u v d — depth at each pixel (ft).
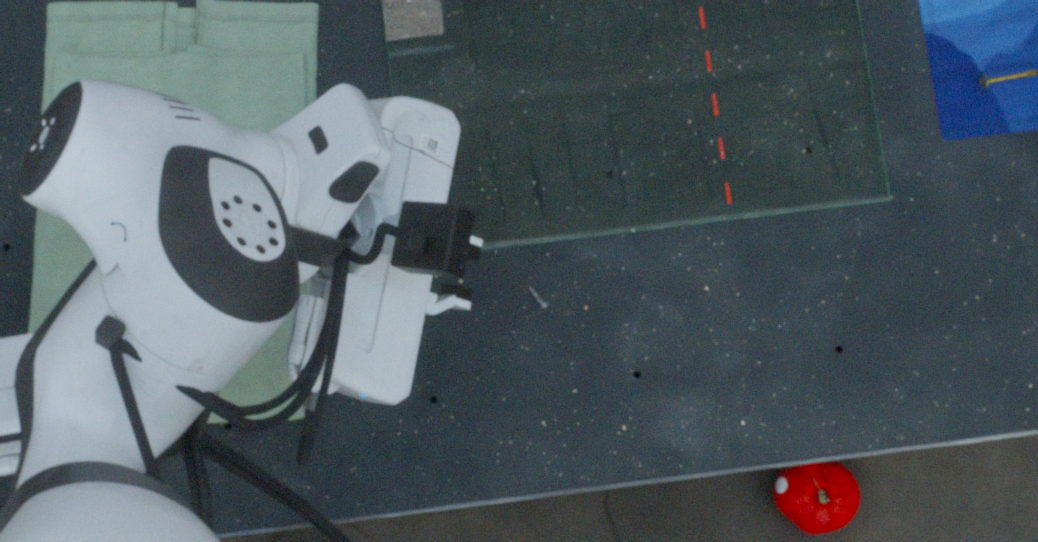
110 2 3.476
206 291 2.325
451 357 3.365
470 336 3.373
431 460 3.326
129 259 2.364
